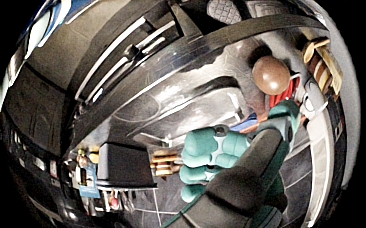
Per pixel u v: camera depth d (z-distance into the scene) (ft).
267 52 0.481
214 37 0.511
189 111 0.876
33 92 1.568
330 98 0.882
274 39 0.397
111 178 0.972
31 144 1.191
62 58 2.313
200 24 1.221
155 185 1.294
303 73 0.594
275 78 0.415
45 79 2.368
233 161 0.331
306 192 0.861
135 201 2.815
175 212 2.188
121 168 1.122
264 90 0.495
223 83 0.678
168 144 1.283
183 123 1.017
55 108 2.786
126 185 1.027
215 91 0.615
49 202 1.163
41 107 2.076
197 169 0.377
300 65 0.524
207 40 0.527
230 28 0.479
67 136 3.262
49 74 2.420
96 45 2.620
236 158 0.330
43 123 2.103
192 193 0.351
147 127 0.835
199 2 0.939
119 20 2.212
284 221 0.862
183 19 0.757
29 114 1.329
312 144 0.941
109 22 2.149
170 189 2.461
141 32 1.138
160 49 0.776
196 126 1.102
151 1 1.961
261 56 0.509
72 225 1.657
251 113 1.065
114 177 1.004
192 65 0.548
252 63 0.554
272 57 0.425
